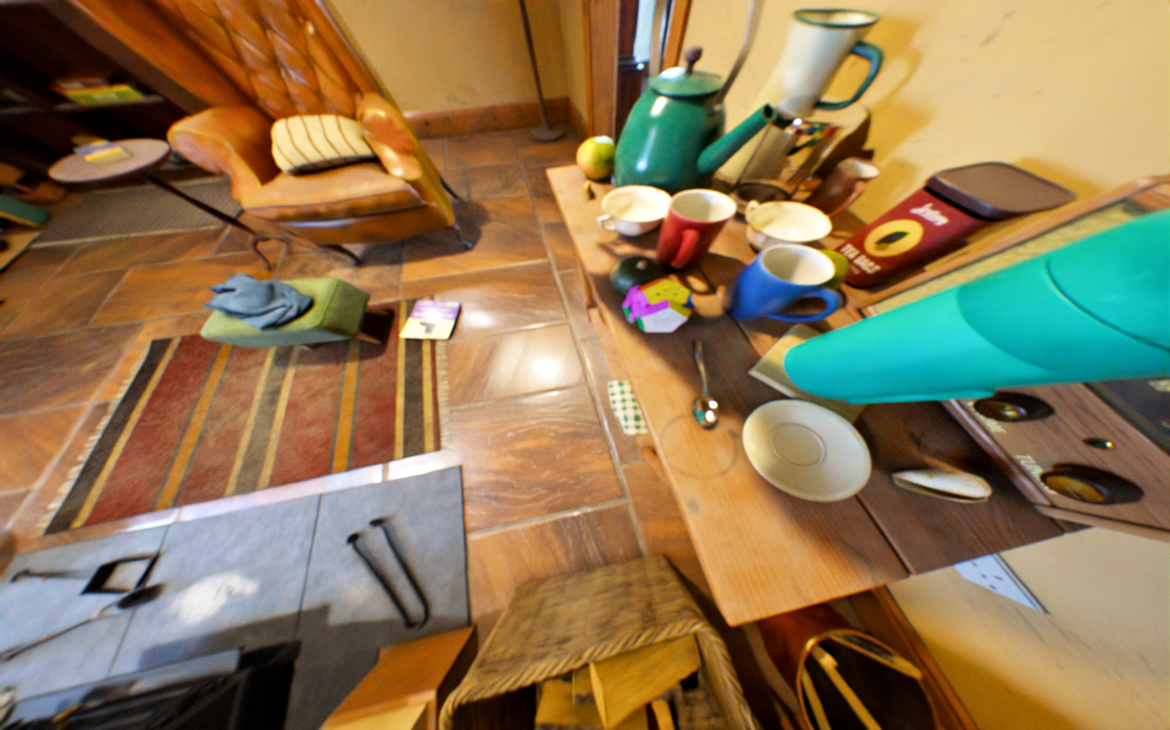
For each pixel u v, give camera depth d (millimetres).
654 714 540
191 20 797
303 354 1091
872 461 235
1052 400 191
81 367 1092
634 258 299
